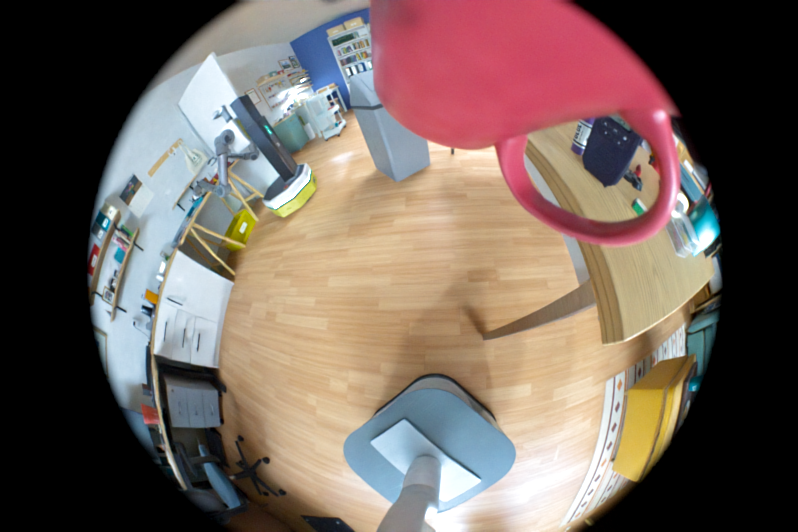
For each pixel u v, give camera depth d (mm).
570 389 489
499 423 529
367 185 1348
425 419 393
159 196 472
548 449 371
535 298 735
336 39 1323
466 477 263
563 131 167
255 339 951
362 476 313
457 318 788
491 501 286
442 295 850
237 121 611
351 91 723
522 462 383
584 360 524
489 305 779
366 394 707
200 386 607
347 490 431
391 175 1249
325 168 1700
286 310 996
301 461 532
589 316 605
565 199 127
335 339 856
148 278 440
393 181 1301
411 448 347
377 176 1378
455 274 881
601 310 86
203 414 473
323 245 1156
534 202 60
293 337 905
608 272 79
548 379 555
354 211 1235
